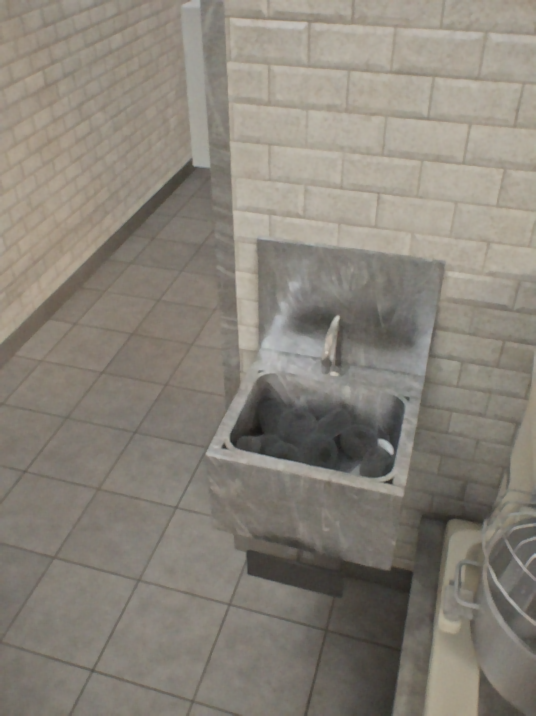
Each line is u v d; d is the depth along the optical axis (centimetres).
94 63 323.7
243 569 211.7
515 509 142.2
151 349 303.1
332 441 147.5
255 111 128.8
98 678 184.4
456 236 132.4
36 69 282.1
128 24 348.1
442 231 132.6
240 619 198.1
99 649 191.0
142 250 376.0
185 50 140.9
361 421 155.2
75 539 221.1
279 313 154.2
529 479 135.8
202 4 119.5
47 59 288.1
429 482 175.2
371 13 112.9
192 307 330.1
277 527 142.2
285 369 155.8
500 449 161.7
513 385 149.6
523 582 139.3
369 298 144.8
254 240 146.2
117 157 360.9
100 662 188.0
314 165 132.0
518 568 137.8
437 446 166.9
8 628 196.2
